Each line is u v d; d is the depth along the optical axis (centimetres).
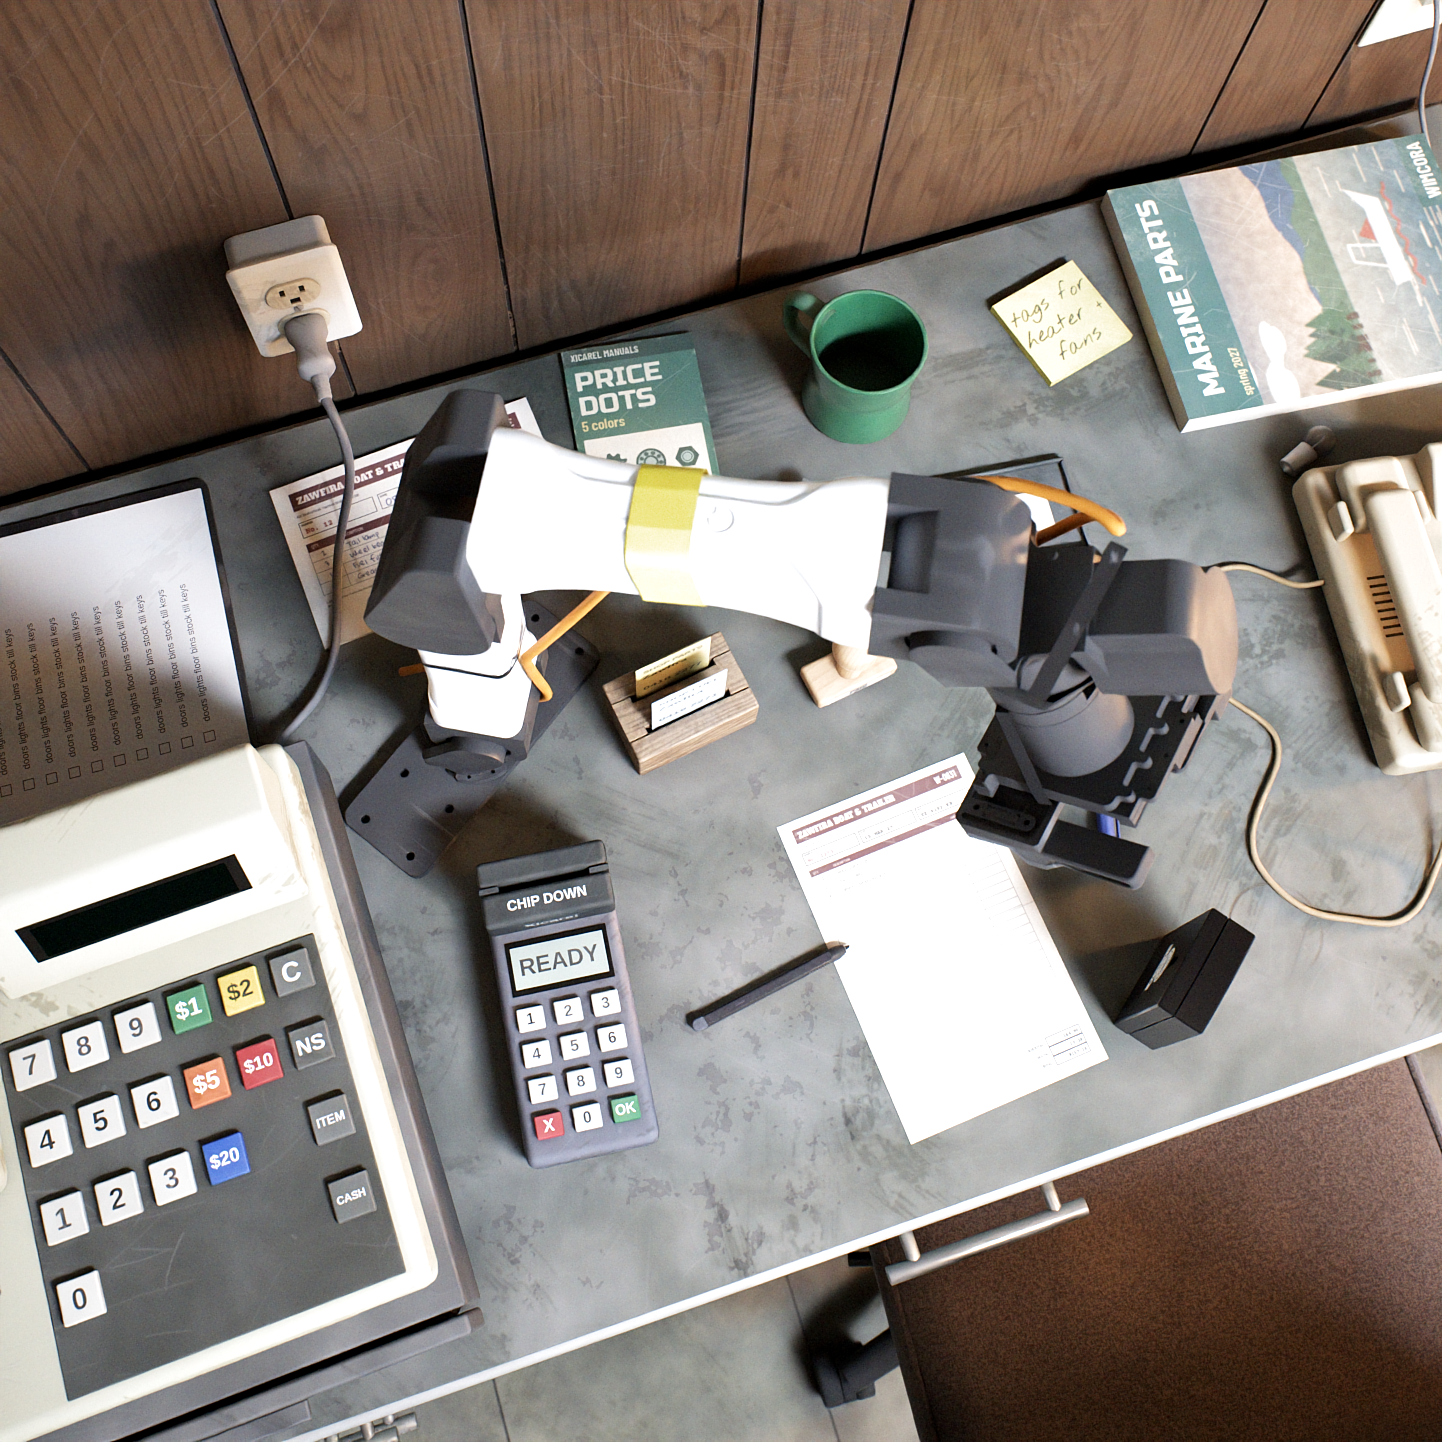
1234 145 141.1
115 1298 93.8
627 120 111.3
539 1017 110.3
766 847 118.3
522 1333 106.7
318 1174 96.2
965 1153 110.7
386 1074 103.5
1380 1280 133.2
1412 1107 138.9
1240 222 134.6
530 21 99.5
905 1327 133.3
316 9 93.1
